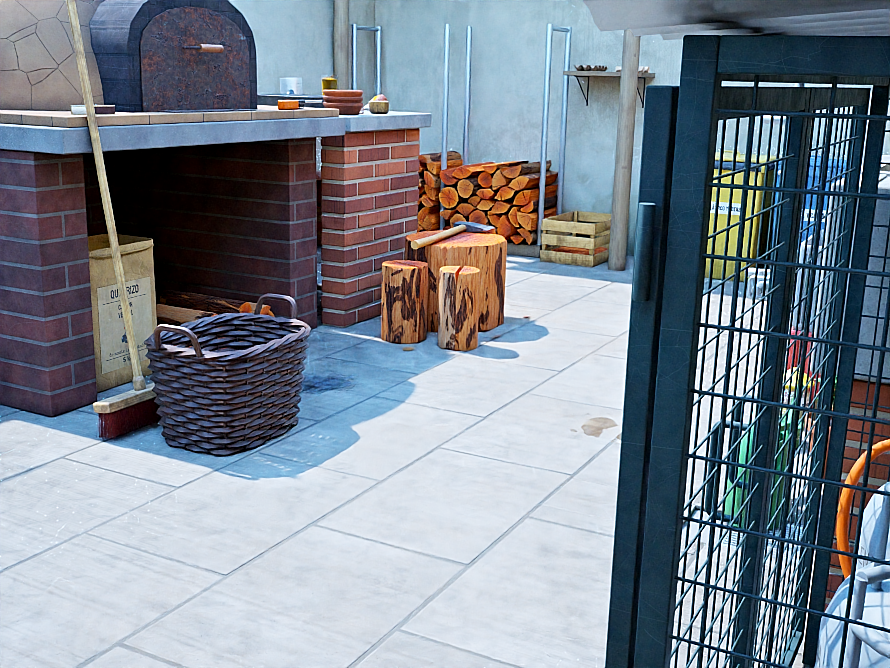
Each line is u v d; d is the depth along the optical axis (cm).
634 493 79.4
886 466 188.3
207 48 335.0
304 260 410.8
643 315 76.1
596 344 411.7
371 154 425.9
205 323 307.6
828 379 174.2
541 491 264.1
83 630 193.7
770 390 125.2
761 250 559.1
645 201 74.3
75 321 311.8
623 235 564.3
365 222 428.4
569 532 241.1
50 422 305.5
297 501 254.0
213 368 272.9
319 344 400.3
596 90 608.7
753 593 132.4
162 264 434.6
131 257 338.4
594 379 363.7
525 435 305.0
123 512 245.4
